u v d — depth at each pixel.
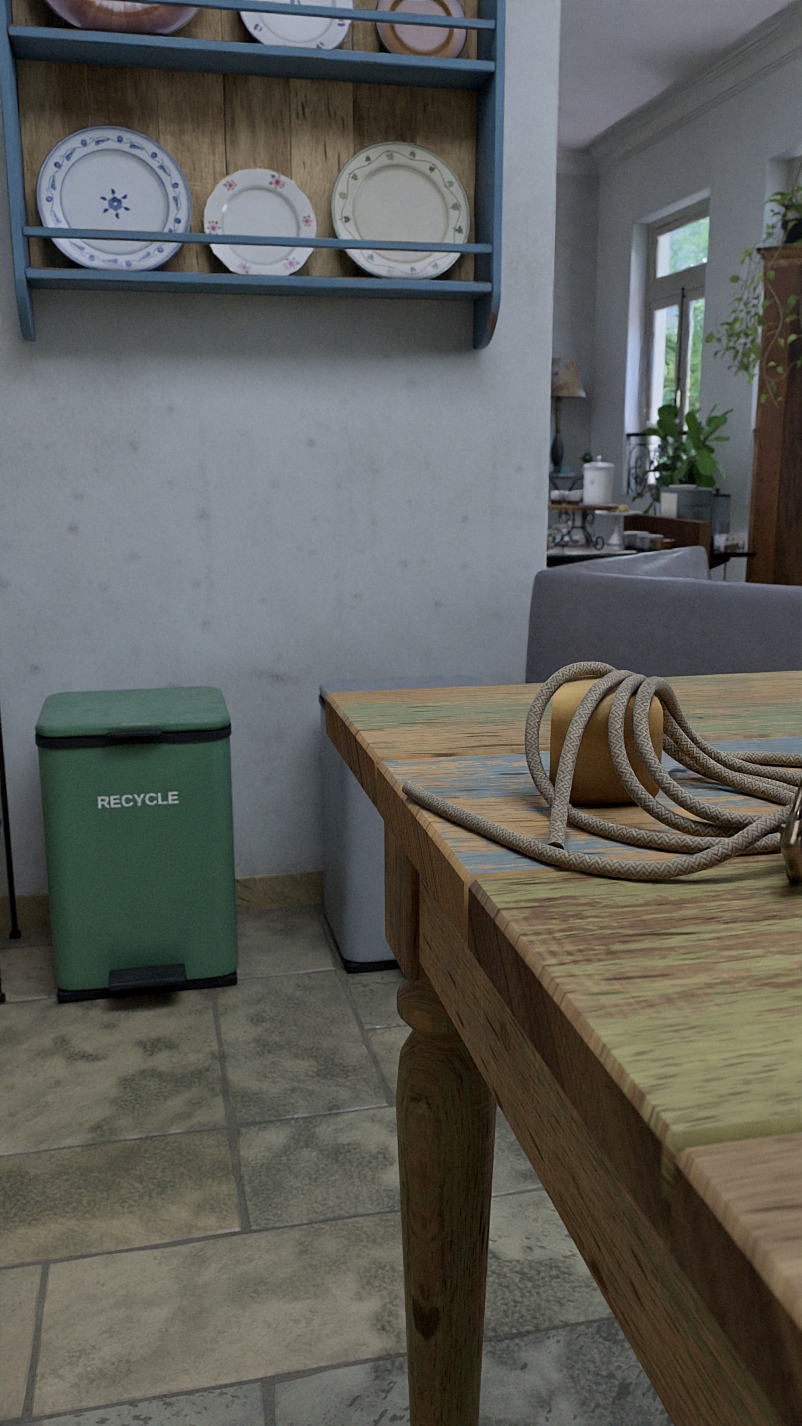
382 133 2.152
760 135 6.659
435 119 2.168
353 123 2.140
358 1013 1.983
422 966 0.754
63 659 2.241
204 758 1.972
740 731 0.707
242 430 2.222
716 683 0.852
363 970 2.127
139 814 1.968
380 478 2.301
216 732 1.967
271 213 2.128
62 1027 1.933
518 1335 1.264
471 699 0.799
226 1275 1.353
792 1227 0.258
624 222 8.531
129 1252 1.393
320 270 2.181
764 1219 0.260
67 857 1.957
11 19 1.970
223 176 2.109
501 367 2.306
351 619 2.349
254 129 2.103
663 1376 0.407
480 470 2.342
